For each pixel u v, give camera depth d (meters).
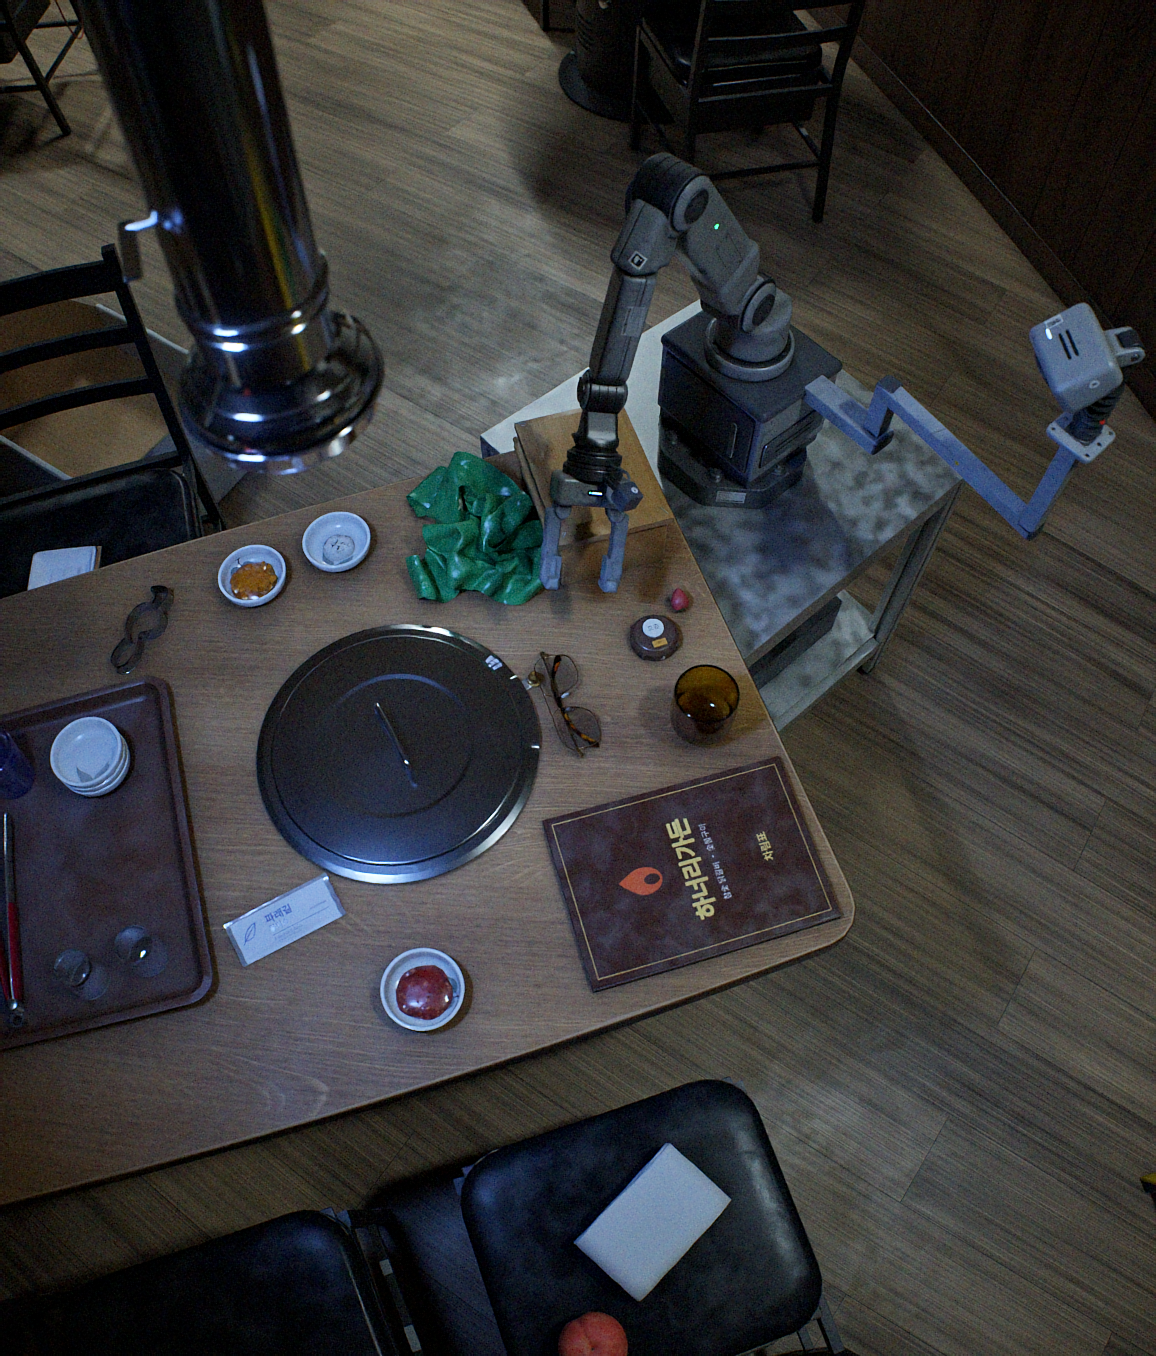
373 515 1.504
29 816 1.282
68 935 1.211
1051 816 2.062
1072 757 2.124
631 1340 1.236
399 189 2.964
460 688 1.360
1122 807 2.069
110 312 2.536
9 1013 1.163
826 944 1.217
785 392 1.450
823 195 2.832
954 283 2.793
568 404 1.719
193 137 0.541
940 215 2.934
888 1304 1.639
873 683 2.206
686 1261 1.285
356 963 1.206
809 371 1.469
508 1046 1.162
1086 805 2.073
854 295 2.759
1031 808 2.071
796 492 1.637
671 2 2.827
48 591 1.445
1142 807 2.069
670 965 1.198
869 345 2.670
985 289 2.785
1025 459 2.498
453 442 2.506
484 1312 1.640
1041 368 1.008
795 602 1.542
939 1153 1.759
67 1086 1.128
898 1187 1.733
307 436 0.734
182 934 1.215
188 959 1.201
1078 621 2.280
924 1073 1.828
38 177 3.045
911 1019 1.876
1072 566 2.350
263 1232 1.296
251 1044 1.159
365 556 1.471
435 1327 1.627
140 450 2.497
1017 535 2.389
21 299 1.646
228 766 1.321
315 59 3.319
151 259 2.837
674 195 1.037
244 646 1.403
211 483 2.361
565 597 1.440
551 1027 1.173
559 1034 1.169
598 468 1.231
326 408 0.733
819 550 1.586
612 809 1.288
